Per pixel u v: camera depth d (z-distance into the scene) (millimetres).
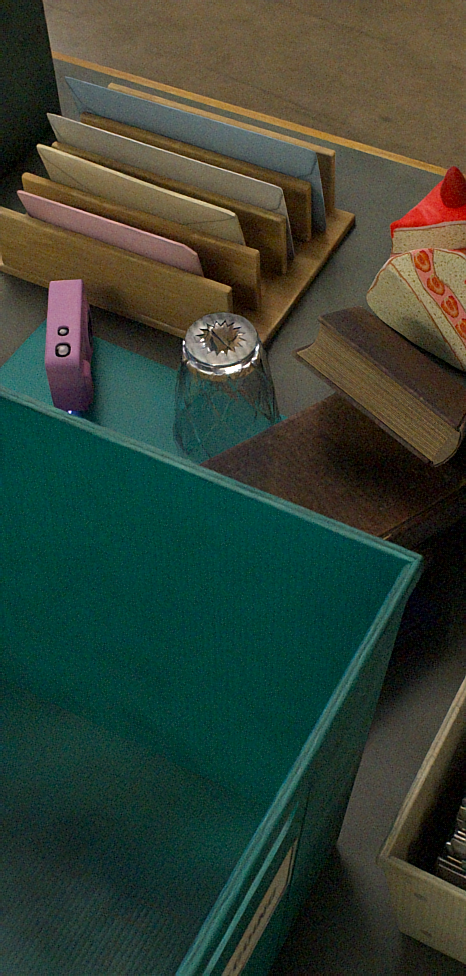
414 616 936
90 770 891
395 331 1134
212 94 2663
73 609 824
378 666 669
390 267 1085
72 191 1151
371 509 905
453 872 739
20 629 875
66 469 729
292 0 2850
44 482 748
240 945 632
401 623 932
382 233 1209
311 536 662
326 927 827
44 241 1136
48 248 1140
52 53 1400
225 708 812
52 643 866
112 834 863
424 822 783
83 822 869
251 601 724
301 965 813
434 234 1129
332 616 697
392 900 777
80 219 1098
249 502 669
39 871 850
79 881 845
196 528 705
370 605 675
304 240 1188
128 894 839
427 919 772
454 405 943
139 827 865
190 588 745
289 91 2658
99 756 897
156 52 2757
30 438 727
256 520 676
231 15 2826
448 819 841
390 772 888
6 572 835
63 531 771
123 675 847
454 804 844
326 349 891
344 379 891
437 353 1105
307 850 721
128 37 2794
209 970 582
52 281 1096
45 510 766
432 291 1089
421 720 910
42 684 911
